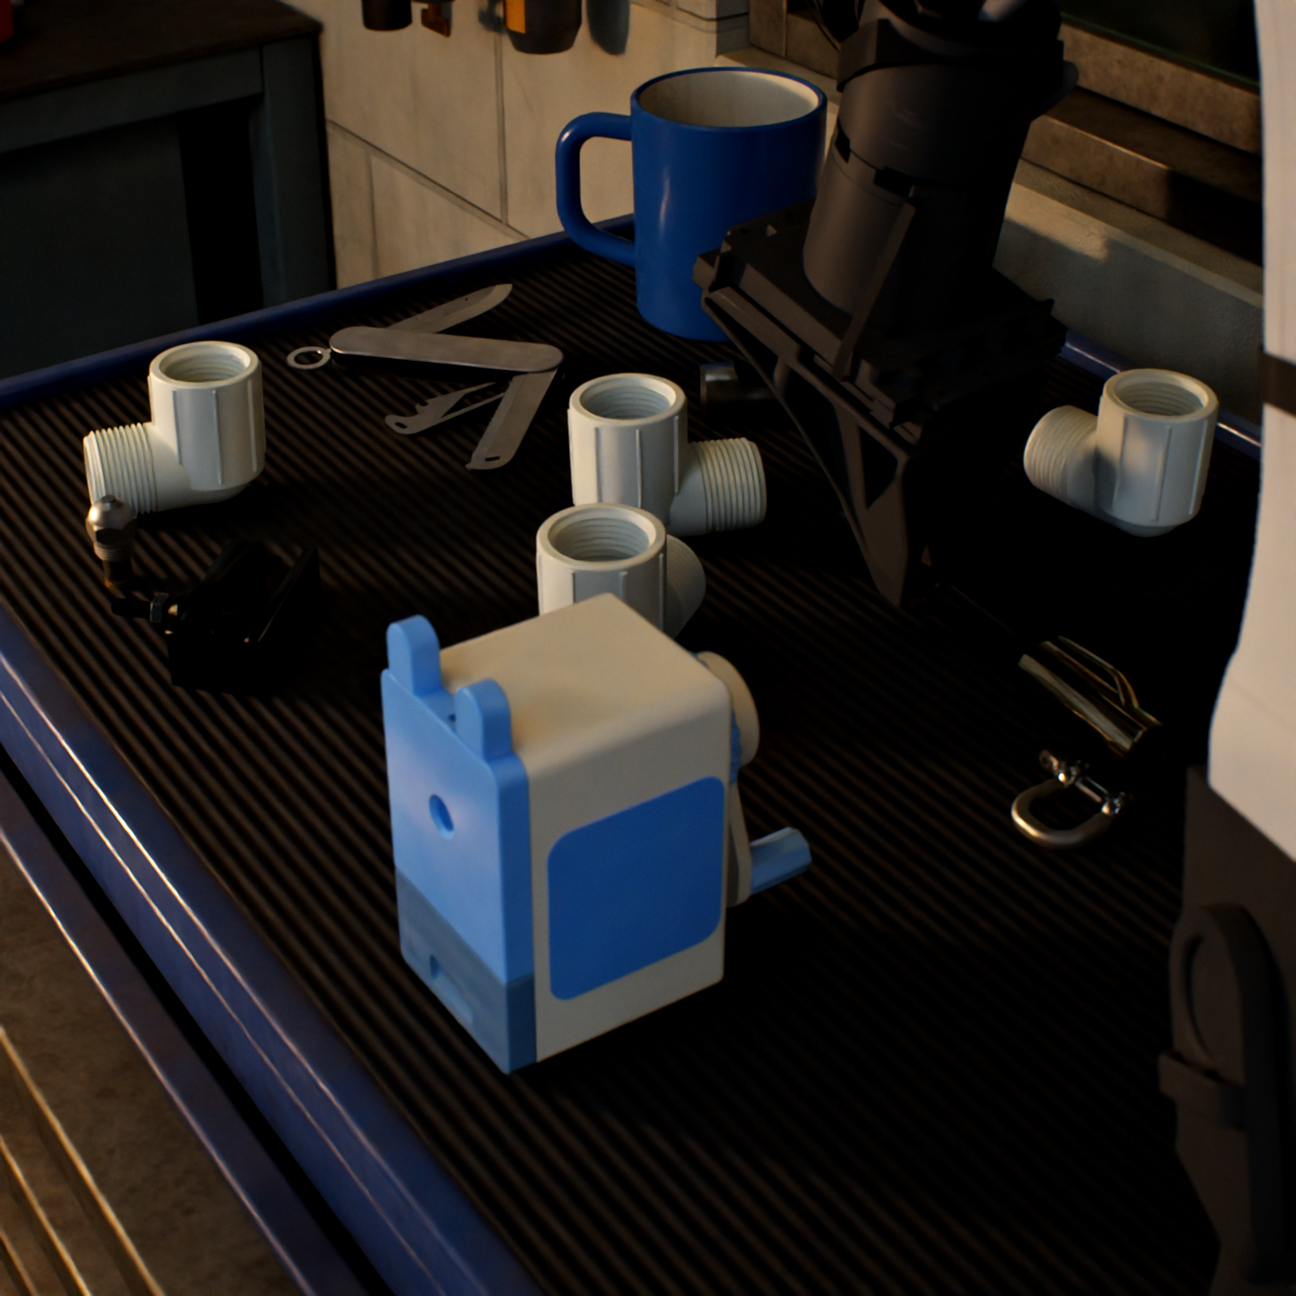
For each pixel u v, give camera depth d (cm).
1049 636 72.4
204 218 202.7
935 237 65.4
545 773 51.4
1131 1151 52.1
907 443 67.7
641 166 91.3
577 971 54.8
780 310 69.1
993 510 79.8
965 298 67.8
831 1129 53.5
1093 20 108.3
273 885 63.0
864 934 59.9
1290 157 37.6
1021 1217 50.5
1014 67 61.3
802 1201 51.5
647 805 53.5
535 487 82.8
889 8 61.9
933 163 63.6
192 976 64.3
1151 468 74.5
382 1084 55.7
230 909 62.7
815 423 72.7
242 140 189.5
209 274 205.6
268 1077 60.3
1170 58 102.8
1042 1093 54.1
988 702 69.2
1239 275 95.4
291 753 68.6
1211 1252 49.0
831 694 70.1
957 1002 57.2
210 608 72.3
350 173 172.0
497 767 51.0
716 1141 53.4
